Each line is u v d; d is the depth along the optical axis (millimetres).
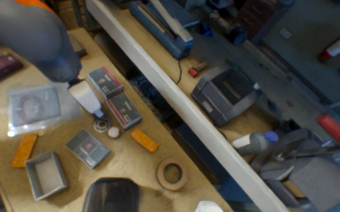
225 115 580
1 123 539
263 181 530
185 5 985
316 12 1993
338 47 1891
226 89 702
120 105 621
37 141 543
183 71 767
